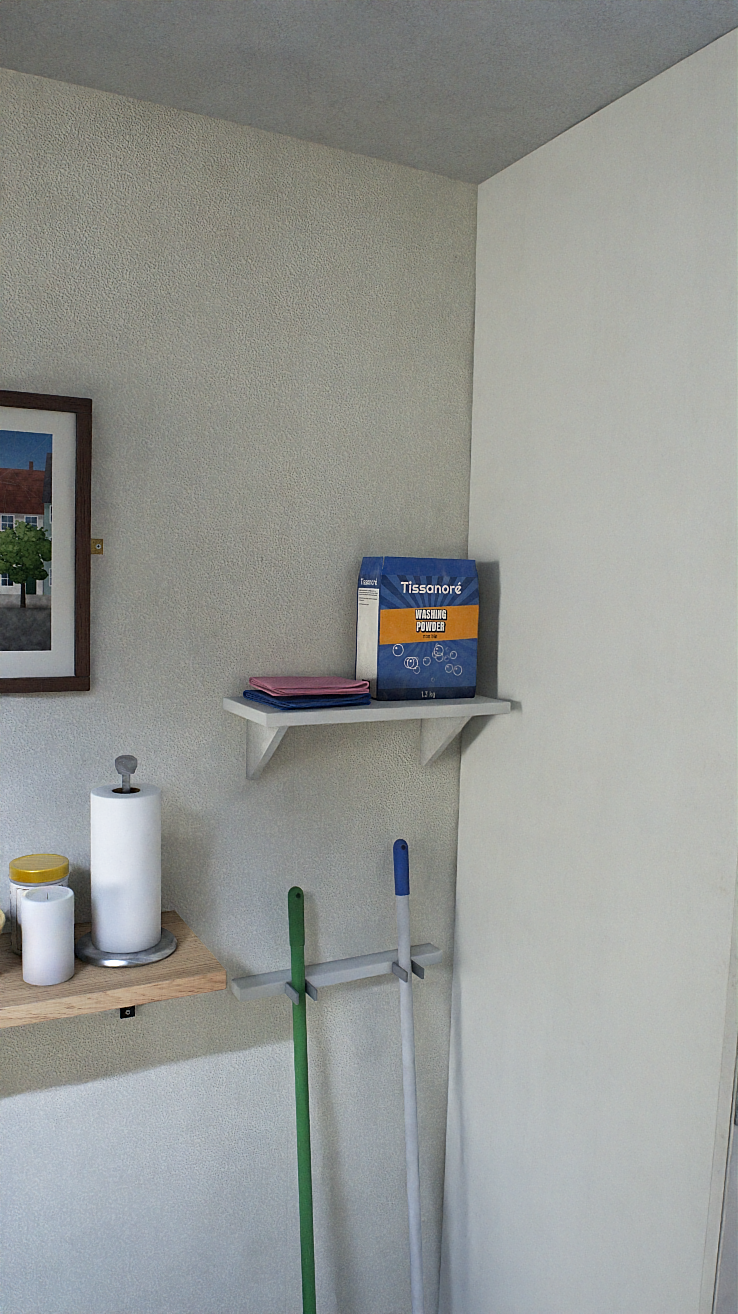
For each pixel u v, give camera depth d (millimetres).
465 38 1206
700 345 1222
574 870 1464
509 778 1616
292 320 1532
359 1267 1745
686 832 1256
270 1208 1645
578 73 1283
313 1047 1659
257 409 1517
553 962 1512
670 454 1274
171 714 1490
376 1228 1756
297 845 1613
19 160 1316
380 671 1521
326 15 1163
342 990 1678
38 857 1360
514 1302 1608
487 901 1678
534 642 1549
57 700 1406
